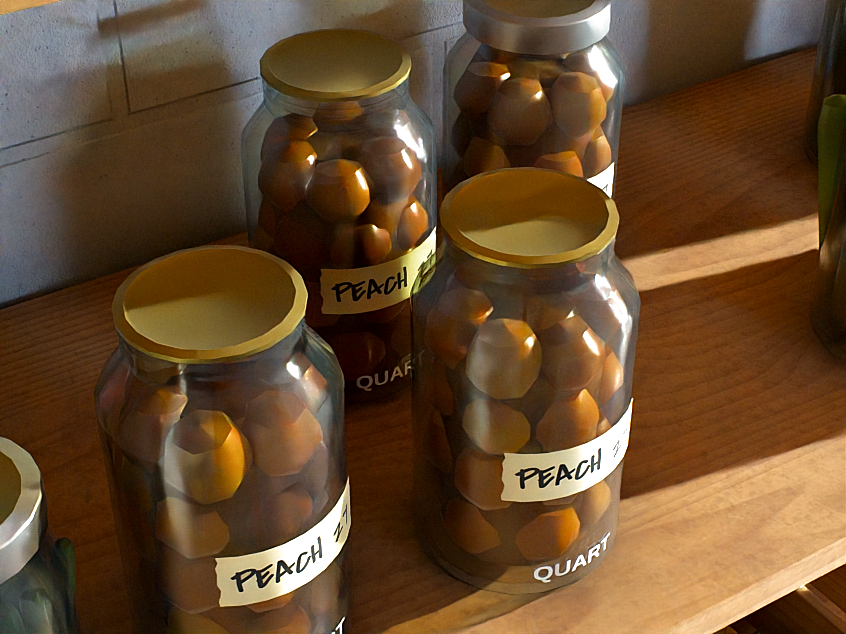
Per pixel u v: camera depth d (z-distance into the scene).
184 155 0.839
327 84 0.664
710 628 0.650
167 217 0.855
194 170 0.848
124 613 0.639
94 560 0.664
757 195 0.908
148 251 0.860
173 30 0.794
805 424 0.737
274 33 0.829
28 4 0.331
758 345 0.789
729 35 1.029
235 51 0.821
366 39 0.700
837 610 1.141
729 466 0.713
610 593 0.648
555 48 0.716
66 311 0.815
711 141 0.961
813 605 1.033
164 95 0.812
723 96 1.010
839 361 0.778
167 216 0.854
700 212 0.893
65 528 0.681
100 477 0.708
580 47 0.721
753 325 0.803
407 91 0.902
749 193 0.910
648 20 0.980
